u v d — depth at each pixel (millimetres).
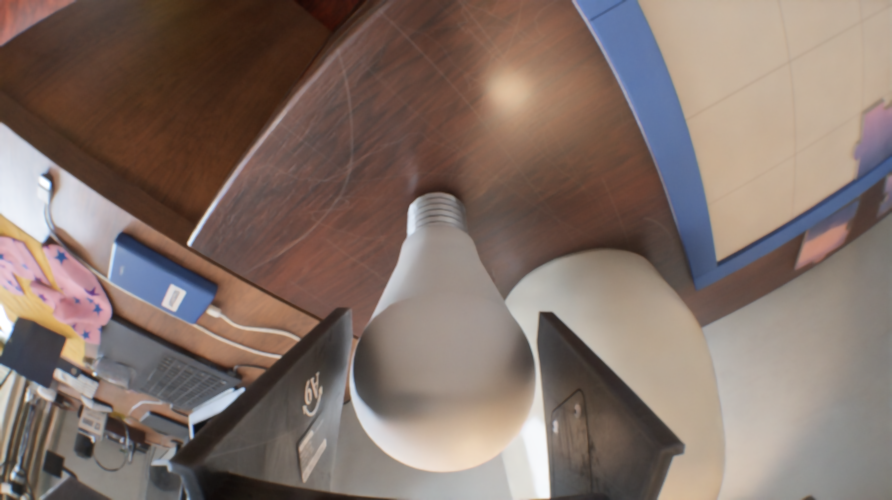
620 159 144
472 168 150
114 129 251
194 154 324
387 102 126
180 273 279
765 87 101
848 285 185
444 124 134
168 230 260
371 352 99
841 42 70
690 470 108
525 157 145
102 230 244
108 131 245
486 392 89
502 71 116
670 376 128
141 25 301
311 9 704
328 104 125
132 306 339
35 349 367
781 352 220
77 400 802
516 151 143
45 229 234
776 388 212
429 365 90
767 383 220
